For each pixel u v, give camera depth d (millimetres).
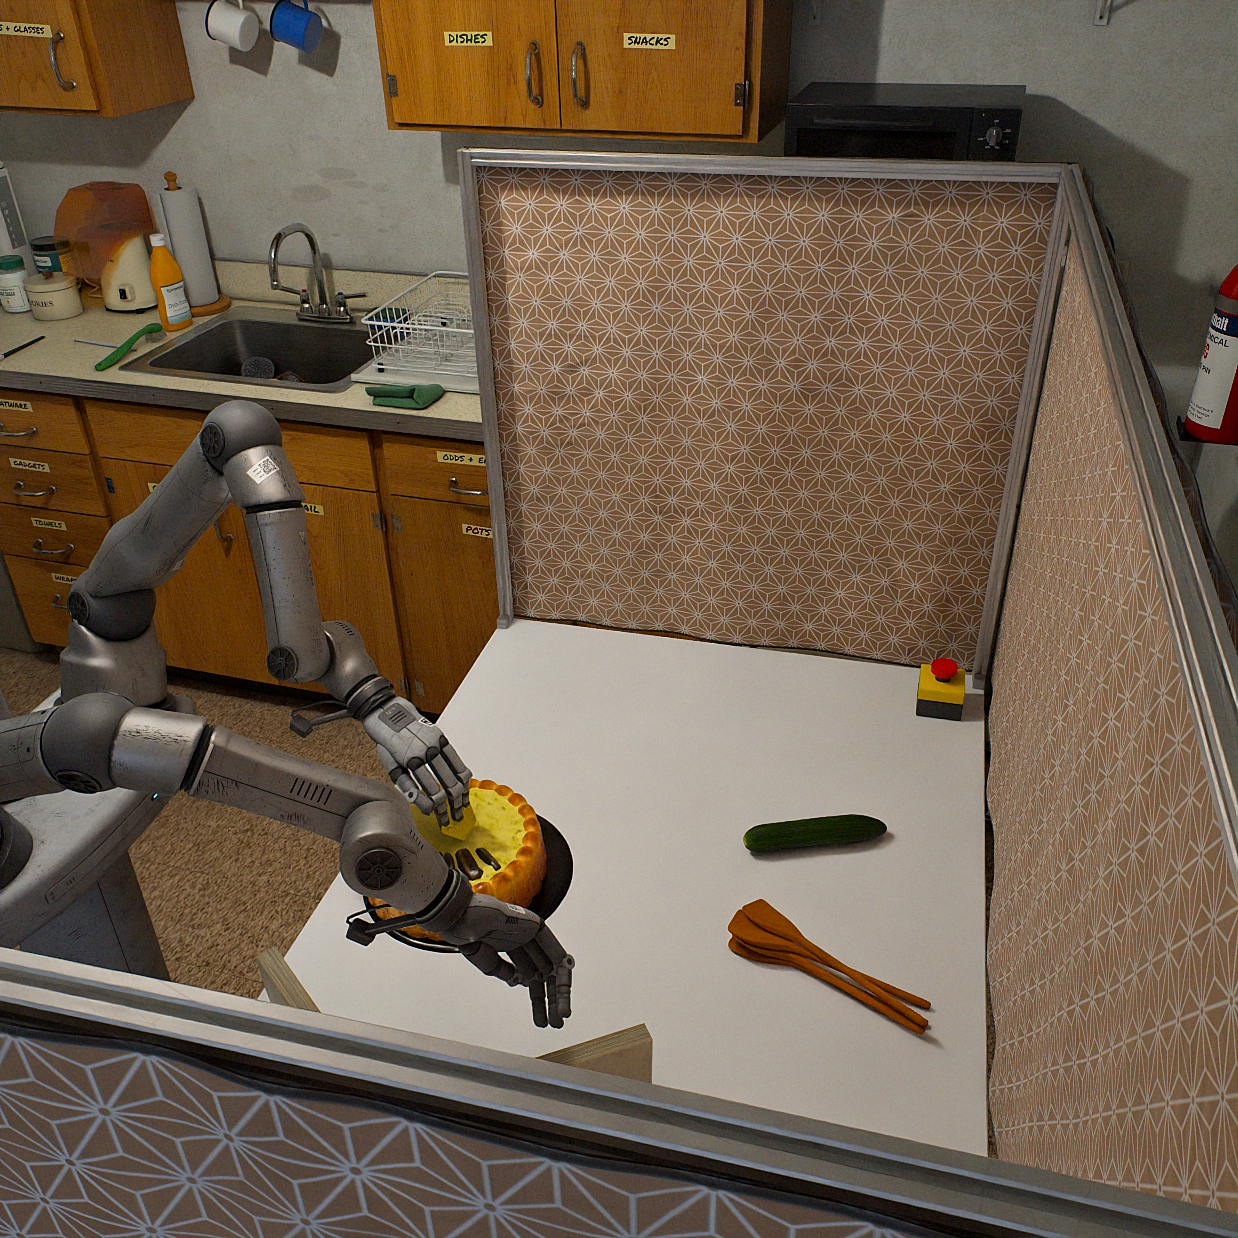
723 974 1390
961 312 1608
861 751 1740
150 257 3123
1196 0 2168
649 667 1939
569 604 2047
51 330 2910
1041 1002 1026
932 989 1366
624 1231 356
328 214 2922
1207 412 1995
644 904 1488
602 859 1558
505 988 1380
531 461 1907
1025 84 2318
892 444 1736
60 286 2944
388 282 2945
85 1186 430
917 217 1561
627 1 2157
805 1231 336
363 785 1165
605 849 1574
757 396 1746
